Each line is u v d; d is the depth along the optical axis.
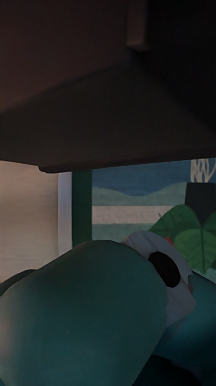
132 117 0.135
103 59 0.093
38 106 0.122
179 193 0.611
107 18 0.092
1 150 0.203
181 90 0.121
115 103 0.117
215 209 0.623
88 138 0.173
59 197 0.564
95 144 0.189
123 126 0.149
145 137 0.172
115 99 0.113
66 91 0.108
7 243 0.568
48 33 0.108
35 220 0.578
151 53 0.096
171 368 0.063
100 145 0.192
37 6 0.113
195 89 0.135
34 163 0.273
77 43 0.099
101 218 0.584
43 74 0.111
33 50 0.114
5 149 0.200
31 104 0.121
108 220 0.586
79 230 0.576
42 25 0.111
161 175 0.607
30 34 0.115
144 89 0.105
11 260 0.567
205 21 0.148
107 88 0.103
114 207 0.589
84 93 0.108
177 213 0.609
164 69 0.105
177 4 0.113
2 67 0.128
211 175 0.625
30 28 0.115
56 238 0.583
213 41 0.163
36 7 0.114
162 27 0.102
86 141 0.180
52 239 0.582
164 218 0.604
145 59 0.094
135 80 0.098
